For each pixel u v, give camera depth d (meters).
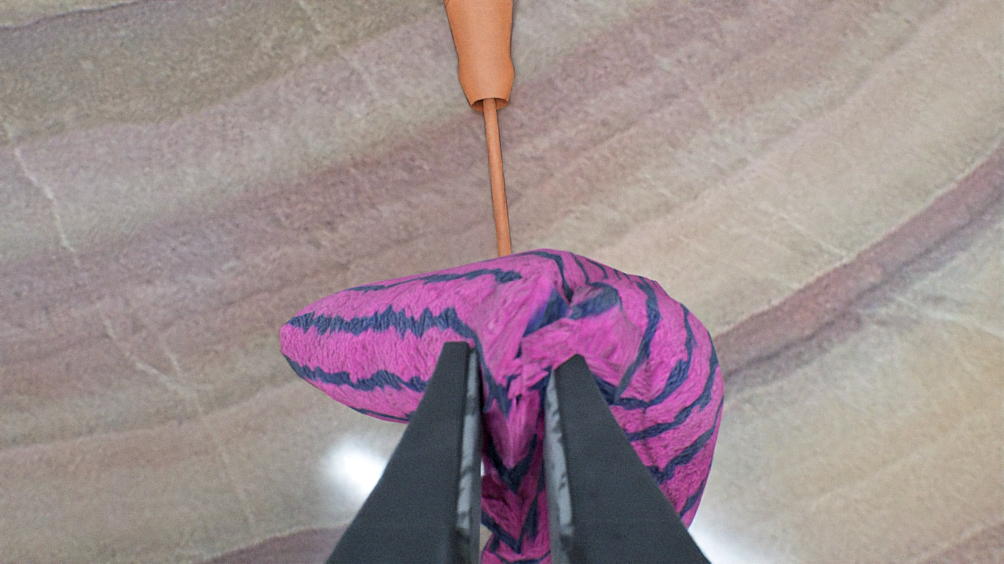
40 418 0.303
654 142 0.314
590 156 0.314
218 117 0.326
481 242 0.308
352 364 0.144
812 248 0.301
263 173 0.320
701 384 0.121
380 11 0.333
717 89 0.317
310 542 0.287
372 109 0.323
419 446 0.082
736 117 0.314
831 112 0.312
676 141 0.313
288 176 0.319
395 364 0.129
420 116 0.321
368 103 0.324
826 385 0.289
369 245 0.311
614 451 0.080
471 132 0.319
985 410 0.285
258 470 0.294
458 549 0.073
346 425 0.296
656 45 0.323
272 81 0.329
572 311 0.101
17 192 0.324
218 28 0.335
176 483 0.294
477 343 0.102
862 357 0.291
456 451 0.082
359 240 0.311
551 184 0.312
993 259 0.296
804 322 0.295
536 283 0.096
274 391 0.300
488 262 0.129
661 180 0.310
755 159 0.310
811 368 0.291
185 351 0.305
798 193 0.306
